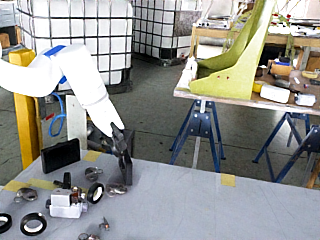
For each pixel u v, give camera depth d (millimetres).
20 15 3788
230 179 1043
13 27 5570
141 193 942
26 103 1550
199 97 1674
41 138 1683
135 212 863
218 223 844
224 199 942
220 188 993
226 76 1641
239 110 3726
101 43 3615
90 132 1655
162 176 1033
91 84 718
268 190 1000
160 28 5287
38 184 949
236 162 2598
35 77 659
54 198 797
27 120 1586
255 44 1554
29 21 3343
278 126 2441
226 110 3697
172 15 5143
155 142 2830
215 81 1663
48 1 3107
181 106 3720
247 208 910
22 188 908
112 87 3883
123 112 3430
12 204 859
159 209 881
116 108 3525
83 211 852
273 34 4086
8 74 659
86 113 1286
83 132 1321
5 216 794
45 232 773
